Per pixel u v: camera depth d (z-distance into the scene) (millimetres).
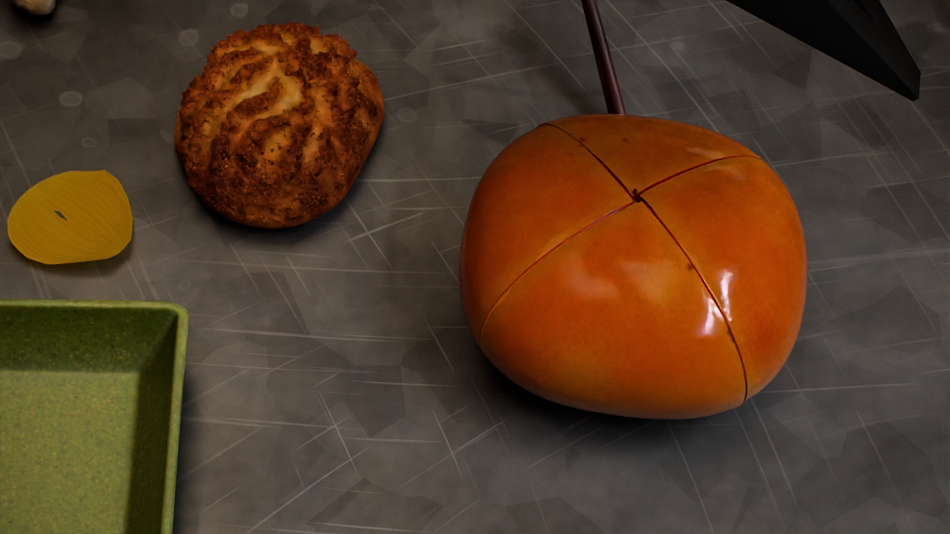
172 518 457
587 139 493
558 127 500
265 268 523
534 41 574
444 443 496
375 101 546
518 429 499
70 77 558
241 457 490
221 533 478
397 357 509
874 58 427
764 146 555
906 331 522
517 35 575
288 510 483
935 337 521
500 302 477
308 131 515
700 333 469
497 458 494
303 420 497
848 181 550
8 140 544
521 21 578
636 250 472
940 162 555
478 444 496
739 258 476
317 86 525
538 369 476
